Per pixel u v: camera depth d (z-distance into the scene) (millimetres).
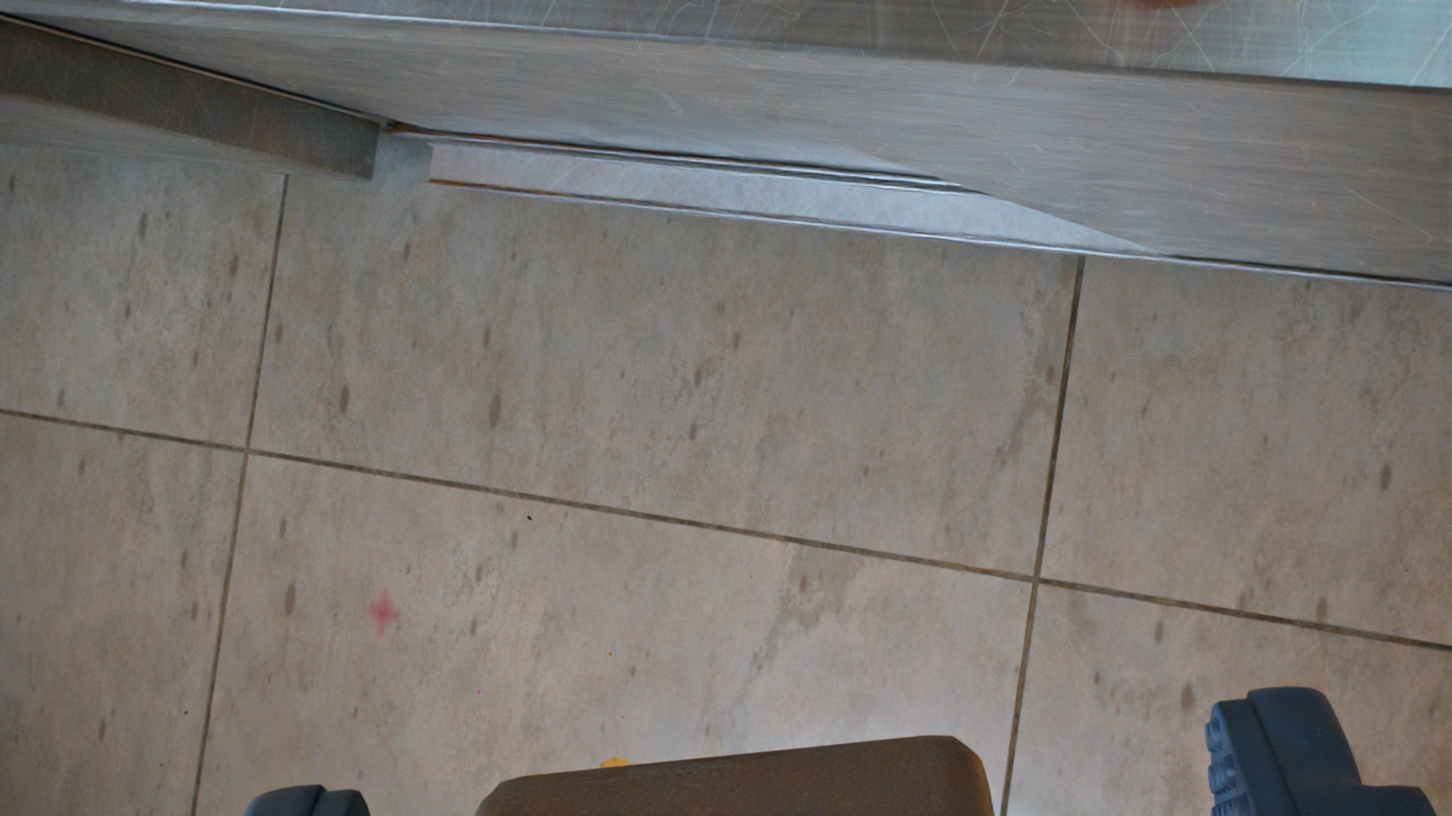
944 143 1202
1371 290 1669
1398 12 741
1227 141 1062
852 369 1827
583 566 1913
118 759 2090
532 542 1933
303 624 2020
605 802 179
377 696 1985
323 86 1657
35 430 2151
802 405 1843
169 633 2076
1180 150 1110
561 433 1929
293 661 2021
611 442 1910
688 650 1870
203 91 1715
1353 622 1660
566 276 1936
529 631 1929
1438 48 735
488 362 1961
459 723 1951
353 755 1991
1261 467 1693
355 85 1625
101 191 2138
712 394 1875
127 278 2120
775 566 1843
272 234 2058
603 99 1511
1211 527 1705
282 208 2057
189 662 2065
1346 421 1671
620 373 1910
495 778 1934
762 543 1849
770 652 1841
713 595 1864
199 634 2063
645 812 177
